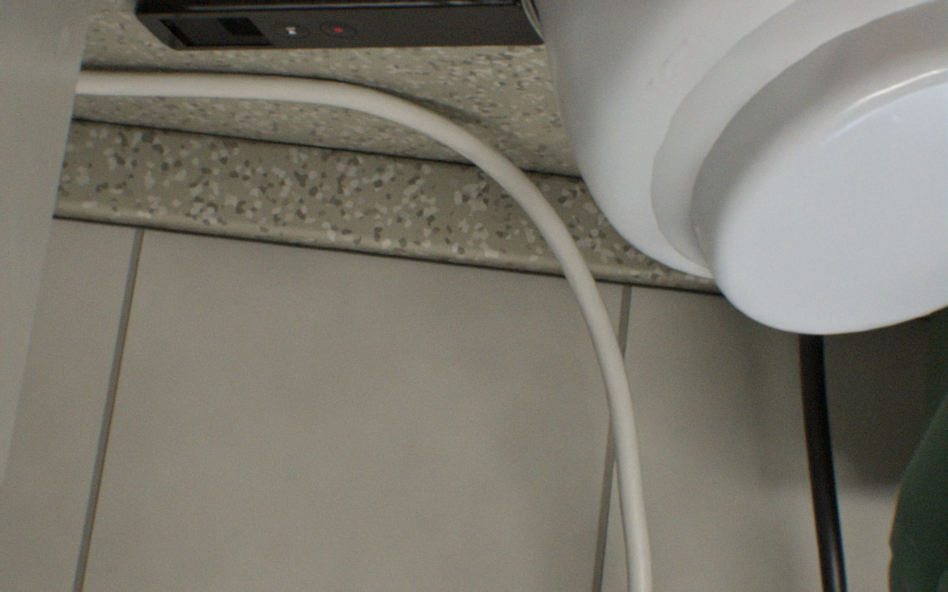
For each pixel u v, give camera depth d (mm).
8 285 461
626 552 567
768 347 626
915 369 624
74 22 495
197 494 612
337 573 606
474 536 609
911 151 344
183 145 635
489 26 515
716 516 611
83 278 631
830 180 344
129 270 631
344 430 618
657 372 623
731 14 338
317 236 628
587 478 614
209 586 605
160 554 607
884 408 621
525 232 628
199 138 636
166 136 636
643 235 380
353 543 608
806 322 377
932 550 111
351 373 623
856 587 606
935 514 111
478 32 519
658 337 626
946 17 333
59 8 479
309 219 629
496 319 628
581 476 614
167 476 614
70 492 612
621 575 606
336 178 633
